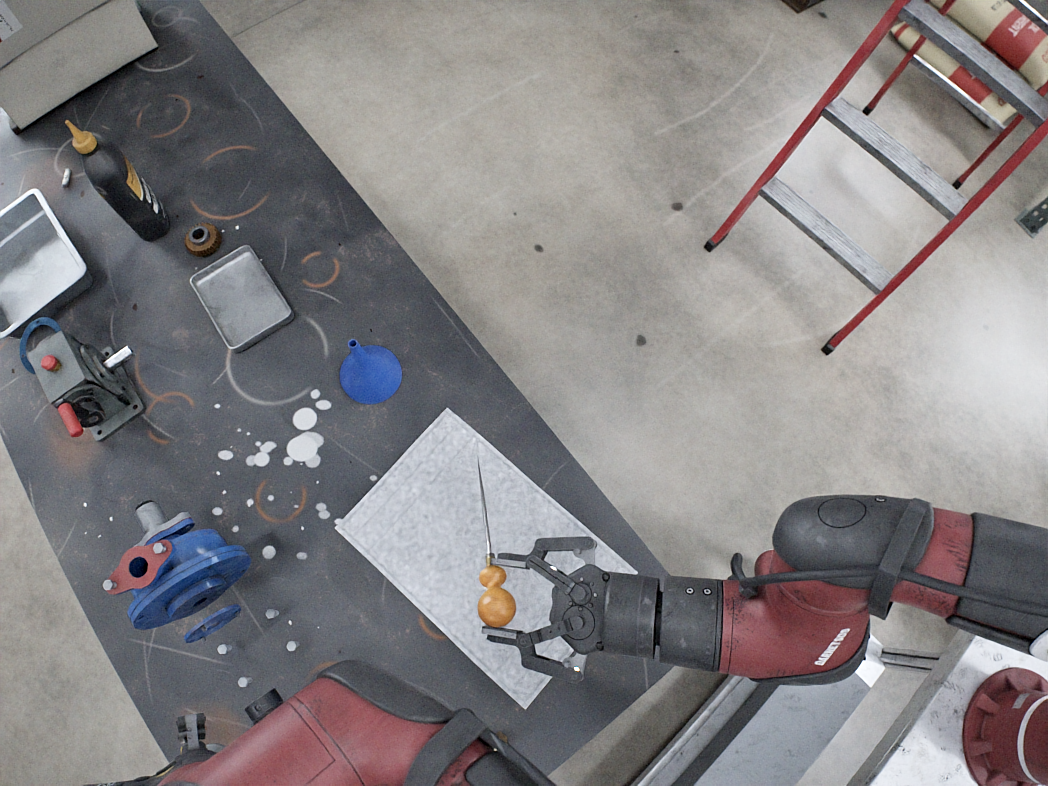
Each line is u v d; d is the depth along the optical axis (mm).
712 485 1821
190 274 1021
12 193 1065
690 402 1900
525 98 2249
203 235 1010
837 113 1518
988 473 1867
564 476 939
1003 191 2238
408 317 1012
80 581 857
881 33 1318
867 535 394
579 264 2036
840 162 2226
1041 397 1962
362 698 380
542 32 2364
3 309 982
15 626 1600
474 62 2298
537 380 1902
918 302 2051
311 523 902
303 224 1059
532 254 2040
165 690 818
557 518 915
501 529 907
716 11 2455
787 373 1944
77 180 1076
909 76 2405
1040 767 697
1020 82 1201
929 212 2178
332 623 860
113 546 876
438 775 346
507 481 929
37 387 948
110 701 1557
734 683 1521
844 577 387
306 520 903
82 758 1503
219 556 713
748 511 1801
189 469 918
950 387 1956
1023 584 334
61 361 824
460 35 2342
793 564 427
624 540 913
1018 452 1894
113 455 919
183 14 1220
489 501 919
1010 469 1874
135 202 942
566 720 833
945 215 1463
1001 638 347
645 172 2164
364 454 937
